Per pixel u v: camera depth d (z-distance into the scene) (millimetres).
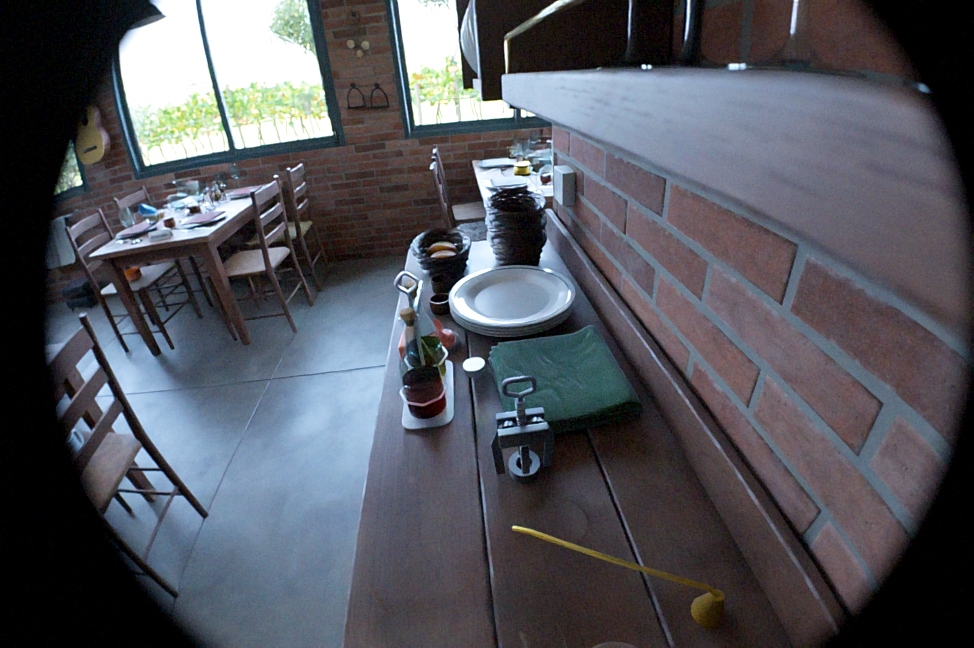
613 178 732
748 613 354
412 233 3471
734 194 87
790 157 69
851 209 58
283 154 3006
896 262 51
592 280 850
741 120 80
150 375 2198
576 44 460
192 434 1787
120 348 2468
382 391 681
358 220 3349
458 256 1002
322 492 1514
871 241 55
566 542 420
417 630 367
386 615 380
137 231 2144
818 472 327
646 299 665
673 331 586
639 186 631
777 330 370
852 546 288
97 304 3104
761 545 374
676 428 547
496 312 827
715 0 381
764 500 381
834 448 309
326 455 1674
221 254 3111
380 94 2913
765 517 368
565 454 549
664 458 531
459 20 915
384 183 3234
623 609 374
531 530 442
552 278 917
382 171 3185
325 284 3120
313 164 3079
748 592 373
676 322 570
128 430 1800
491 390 668
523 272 955
